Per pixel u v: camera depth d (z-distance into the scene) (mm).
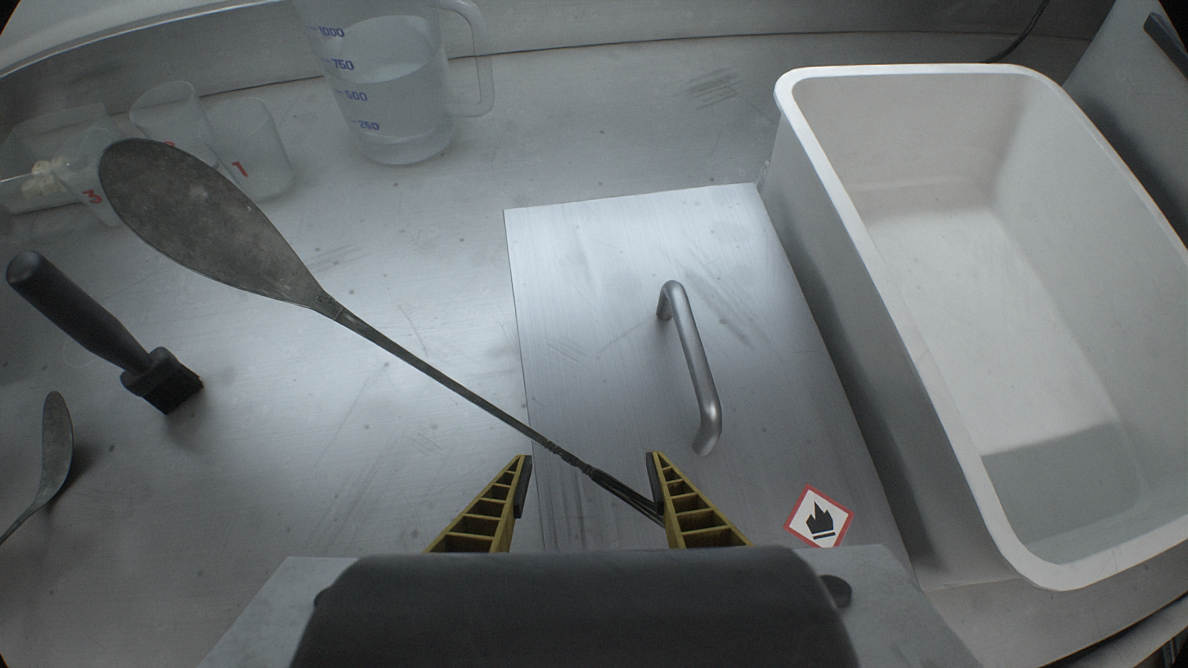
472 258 446
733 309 320
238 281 202
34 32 450
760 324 315
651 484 169
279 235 206
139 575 321
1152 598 314
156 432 369
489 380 393
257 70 543
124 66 502
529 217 352
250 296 426
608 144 513
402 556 65
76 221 468
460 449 367
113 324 304
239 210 200
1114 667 347
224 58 523
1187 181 301
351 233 458
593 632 50
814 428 284
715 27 593
